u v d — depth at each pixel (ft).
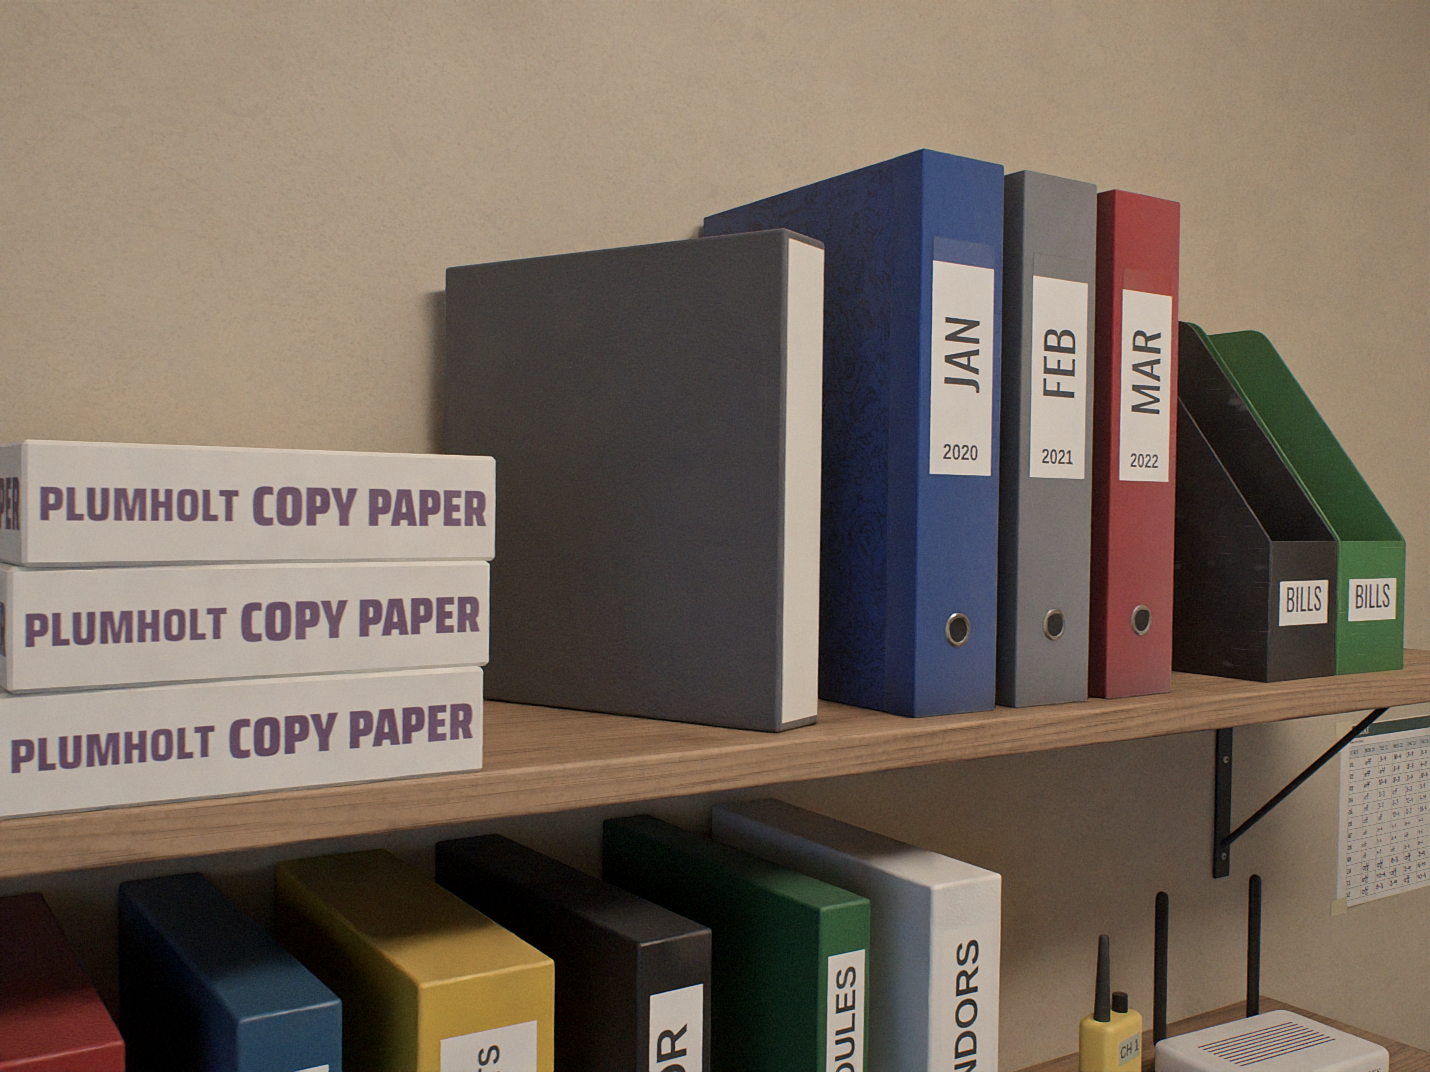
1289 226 4.914
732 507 2.656
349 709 2.077
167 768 1.933
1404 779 5.424
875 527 2.930
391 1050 2.310
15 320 2.656
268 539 2.002
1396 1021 5.456
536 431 2.922
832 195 3.051
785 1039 2.743
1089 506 3.105
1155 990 4.263
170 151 2.805
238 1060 2.040
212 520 1.952
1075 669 3.095
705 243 2.681
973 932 2.873
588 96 3.335
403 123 3.078
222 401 2.877
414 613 2.138
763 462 2.616
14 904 2.594
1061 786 4.331
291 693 2.027
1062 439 3.048
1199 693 3.281
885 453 2.902
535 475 2.925
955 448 2.870
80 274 2.718
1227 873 4.790
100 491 1.859
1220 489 3.616
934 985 2.822
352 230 3.021
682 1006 2.474
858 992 2.703
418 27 3.091
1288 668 3.555
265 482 1.997
